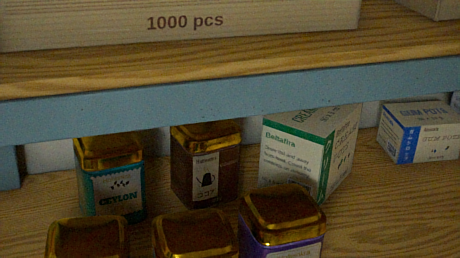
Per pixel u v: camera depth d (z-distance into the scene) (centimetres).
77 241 58.5
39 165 90.6
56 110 38.4
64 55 41.2
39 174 90.1
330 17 47.7
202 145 78.6
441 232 82.3
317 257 66.7
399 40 47.3
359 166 96.7
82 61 40.4
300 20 47.0
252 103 43.3
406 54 46.4
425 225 83.5
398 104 101.1
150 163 94.5
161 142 96.1
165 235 60.0
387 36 48.0
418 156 97.8
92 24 42.0
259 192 67.6
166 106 41.0
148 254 75.5
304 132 80.1
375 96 47.0
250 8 45.2
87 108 39.0
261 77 42.5
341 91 45.6
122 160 74.9
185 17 43.9
